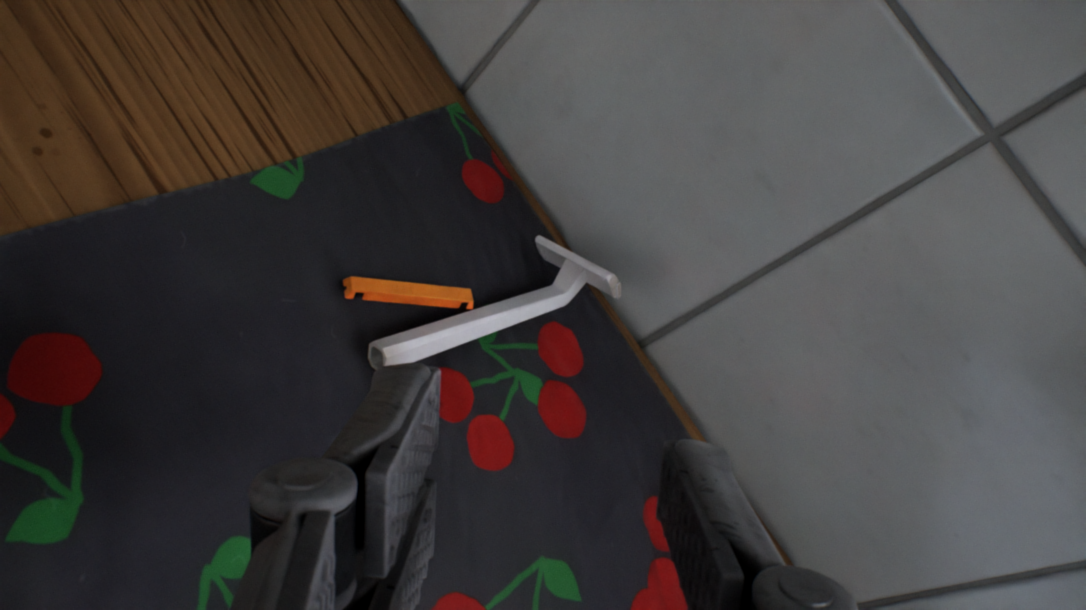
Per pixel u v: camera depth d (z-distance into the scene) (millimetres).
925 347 288
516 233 346
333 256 281
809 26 271
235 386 237
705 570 124
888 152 271
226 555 213
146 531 205
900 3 253
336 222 289
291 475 109
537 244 336
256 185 275
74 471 201
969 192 261
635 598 291
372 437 124
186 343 234
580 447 309
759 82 289
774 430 340
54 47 255
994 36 241
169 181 257
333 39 335
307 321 262
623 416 332
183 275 243
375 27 355
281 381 247
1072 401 266
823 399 321
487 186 349
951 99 254
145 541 203
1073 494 277
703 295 337
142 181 251
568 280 326
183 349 233
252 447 231
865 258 289
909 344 291
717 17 289
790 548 359
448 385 285
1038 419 274
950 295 276
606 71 325
